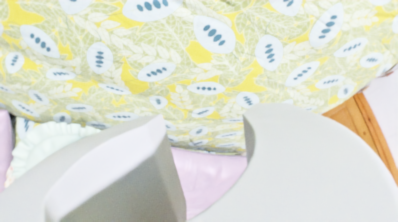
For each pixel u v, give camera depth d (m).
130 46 0.318
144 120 0.083
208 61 0.362
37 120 0.533
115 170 0.058
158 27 0.297
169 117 0.516
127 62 0.346
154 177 0.076
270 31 0.318
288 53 0.360
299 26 0.305
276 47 0.348
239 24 0.305
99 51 0.319
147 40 0.314
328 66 0.399
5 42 0.282
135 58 0.341
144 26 0.293
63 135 0.511
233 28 0.311
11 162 0.485
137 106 0.476
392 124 1.148
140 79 0.387
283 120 0.054
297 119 0.053
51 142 0.501
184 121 0.533
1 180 0.481
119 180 0.059
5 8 0.226
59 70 0.363
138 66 0.357
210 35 0.319
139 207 0.067
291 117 0.056
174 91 0.427
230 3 0.272
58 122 0.543
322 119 0.050
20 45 0.291
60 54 0.317
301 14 0.286
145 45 0.321
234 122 0.569
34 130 0.488
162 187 0.080
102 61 0.338
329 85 0.464
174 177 0.100
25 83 0.362
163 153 0.089
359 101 1.421
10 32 0.261
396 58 0.406
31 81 0.361
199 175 0.662
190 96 0.445
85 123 0.554
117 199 0.057
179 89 0.421
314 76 0.425
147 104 0.475
